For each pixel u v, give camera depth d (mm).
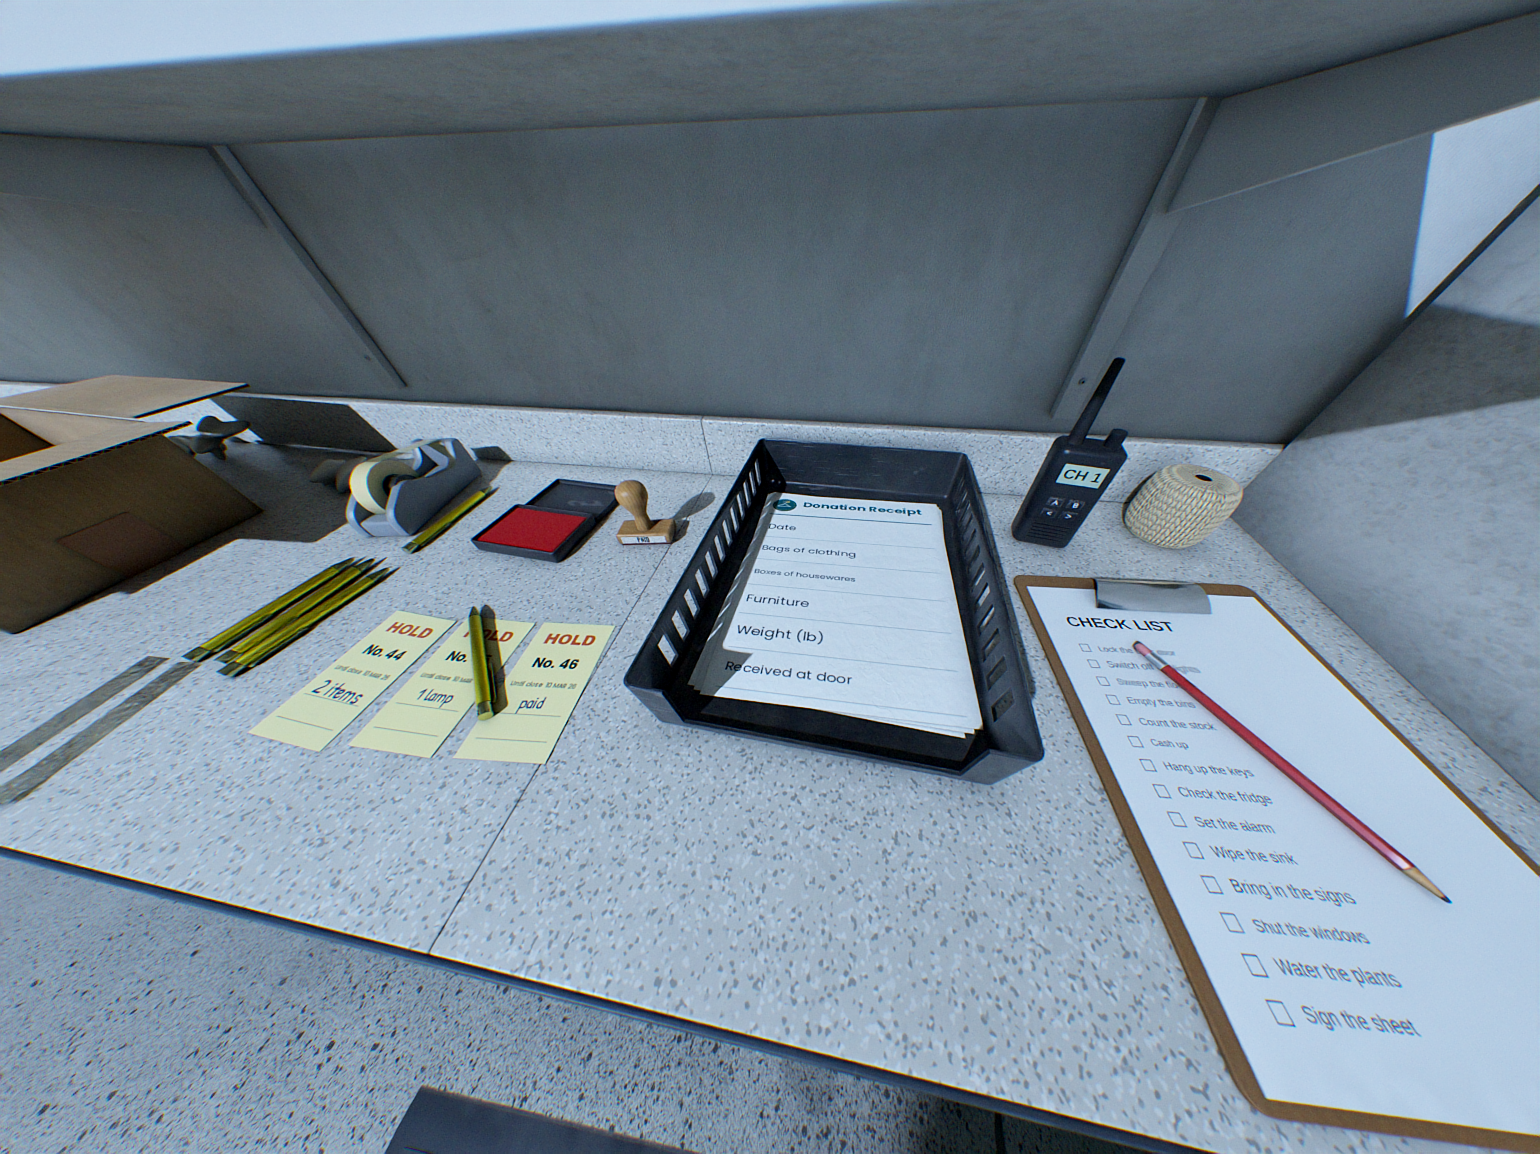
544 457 549
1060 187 296
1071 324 358
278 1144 657
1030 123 276
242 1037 742
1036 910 203
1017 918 201
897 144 293
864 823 232
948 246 331
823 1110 672
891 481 470
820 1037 173
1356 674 297
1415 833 220
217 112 227
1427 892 202
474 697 295
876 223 327
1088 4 119
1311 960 185
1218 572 377
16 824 239
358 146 343
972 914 202
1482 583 262
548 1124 666
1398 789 236
